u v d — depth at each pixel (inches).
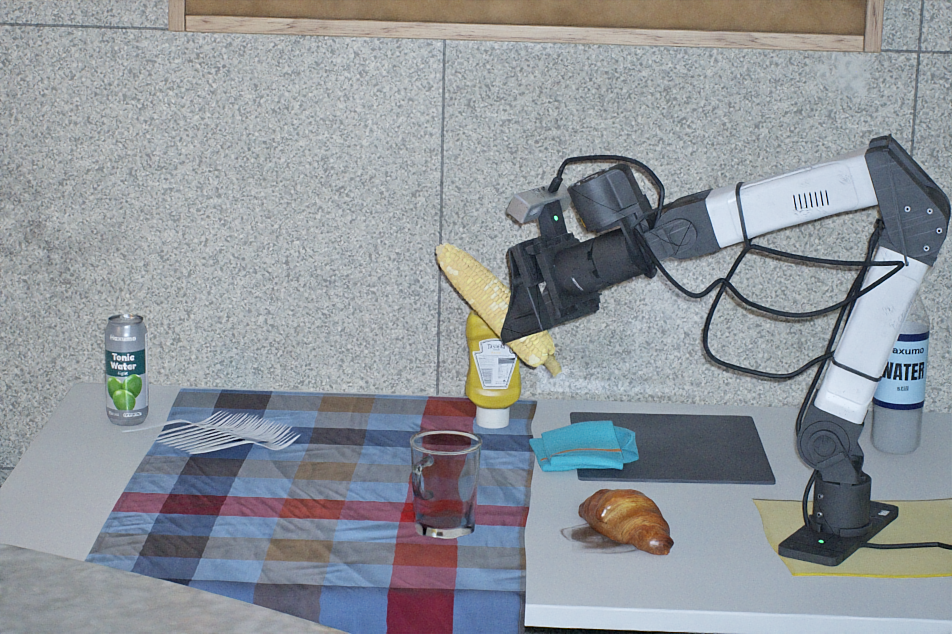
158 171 122.17
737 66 119.54
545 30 118.56
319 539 102.94
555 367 108.41
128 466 111.80
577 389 124.28
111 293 123.97
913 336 114.42
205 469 111.55
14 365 125.21
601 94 120.19
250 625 69.26
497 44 119.75
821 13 118.09
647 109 120.30
